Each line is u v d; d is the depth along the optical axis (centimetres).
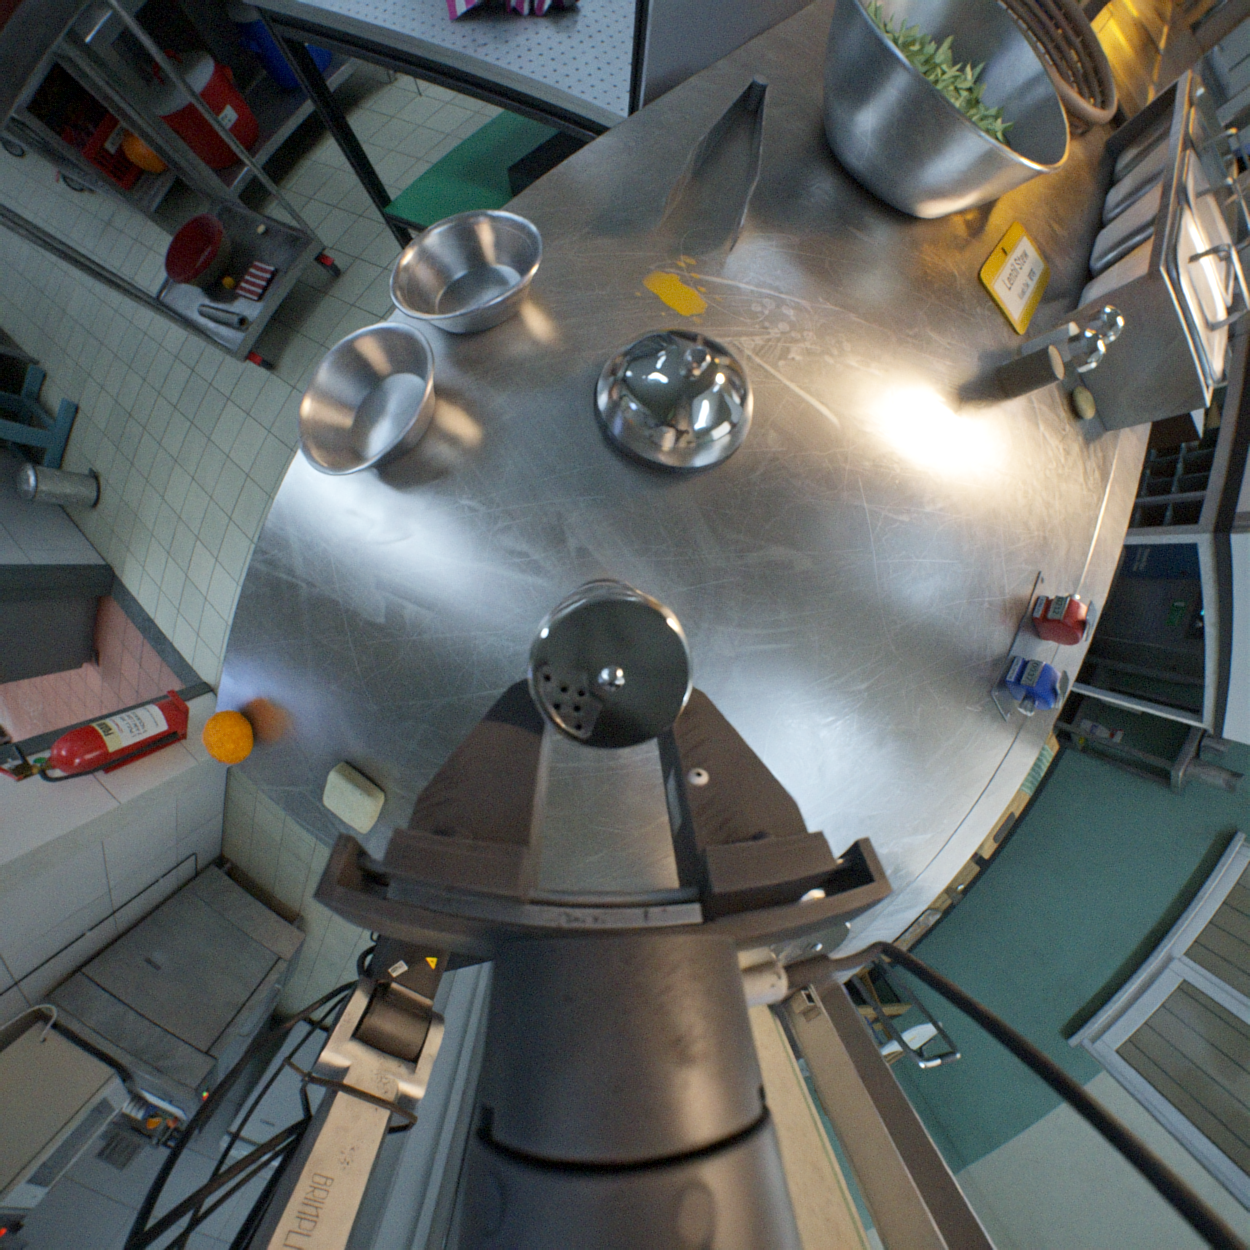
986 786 26.1
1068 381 19.9
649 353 13.8
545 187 14.8
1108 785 104.0
